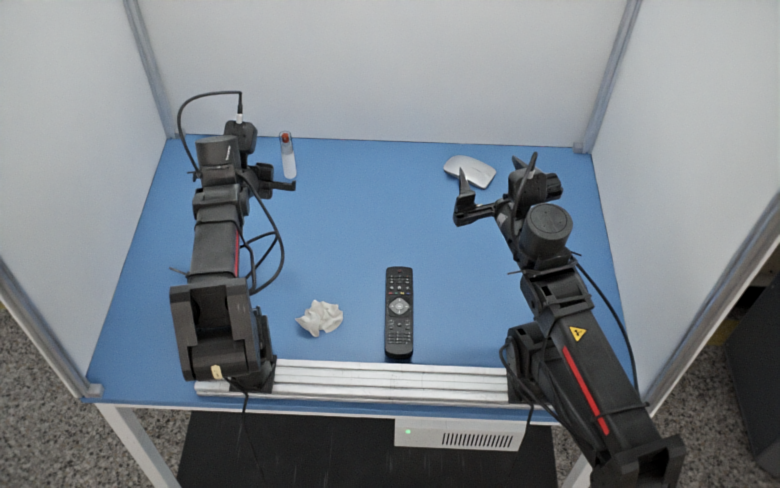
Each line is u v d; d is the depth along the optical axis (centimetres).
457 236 138.3
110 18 123.0
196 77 143.4
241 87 145.0
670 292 105.9
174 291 77.5
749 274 82.0
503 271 133.0
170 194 144.5
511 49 134.9
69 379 111.0
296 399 115.8
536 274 95.0
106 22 121.4
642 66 122.2
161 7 130.8
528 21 130.0
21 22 94.6
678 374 101.5
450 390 114.7
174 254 134.8
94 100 117.8
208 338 79.7
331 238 137.6
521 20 129.9
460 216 103.0
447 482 167.6
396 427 164.3
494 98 144.5
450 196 144.9
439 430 164.6
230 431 175.0
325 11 130.0
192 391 116.8
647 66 119.7
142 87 139.2
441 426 164.3
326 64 139.5
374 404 115.7
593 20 129.2
